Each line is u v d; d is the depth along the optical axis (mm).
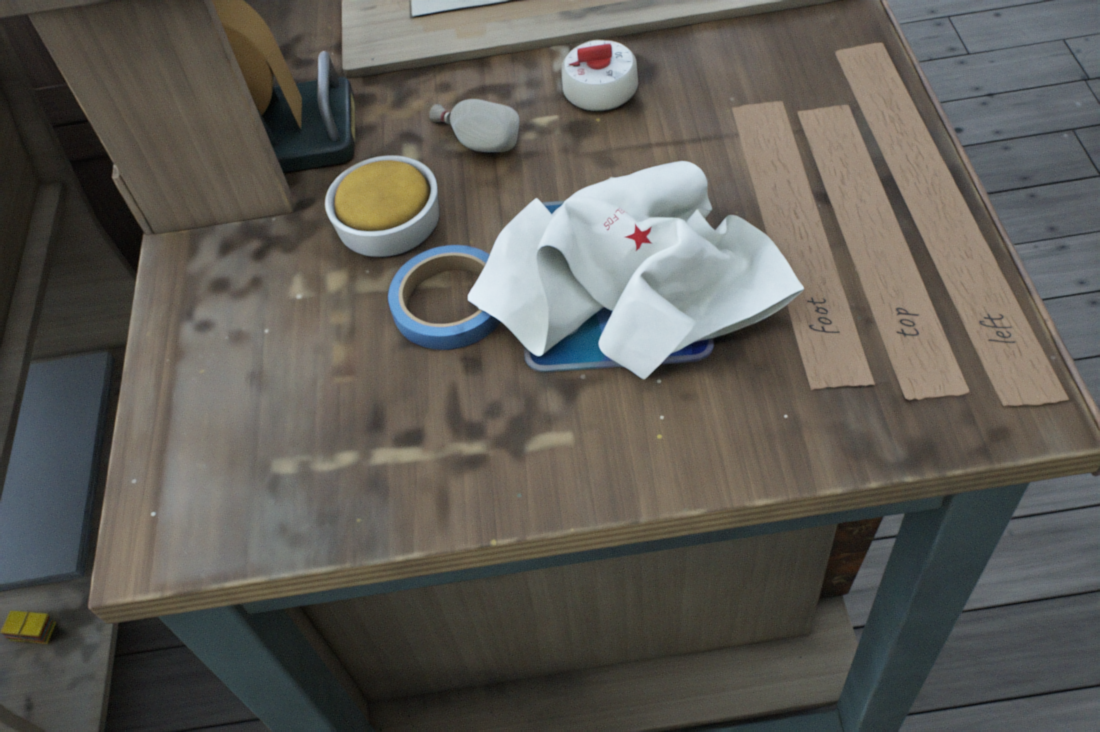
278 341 900
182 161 925
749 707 1410
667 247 818
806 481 773
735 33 1078
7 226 1430
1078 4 2436
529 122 1030
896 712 1272
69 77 844
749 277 867
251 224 986
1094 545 1674
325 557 776
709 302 872
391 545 776
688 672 1445
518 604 1265
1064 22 2405
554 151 1003
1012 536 1697
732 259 885
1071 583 1642
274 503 807
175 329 919
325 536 786
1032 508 1720
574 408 830
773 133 987
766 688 1422
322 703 1062
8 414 1321
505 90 1061
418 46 1098
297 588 785
